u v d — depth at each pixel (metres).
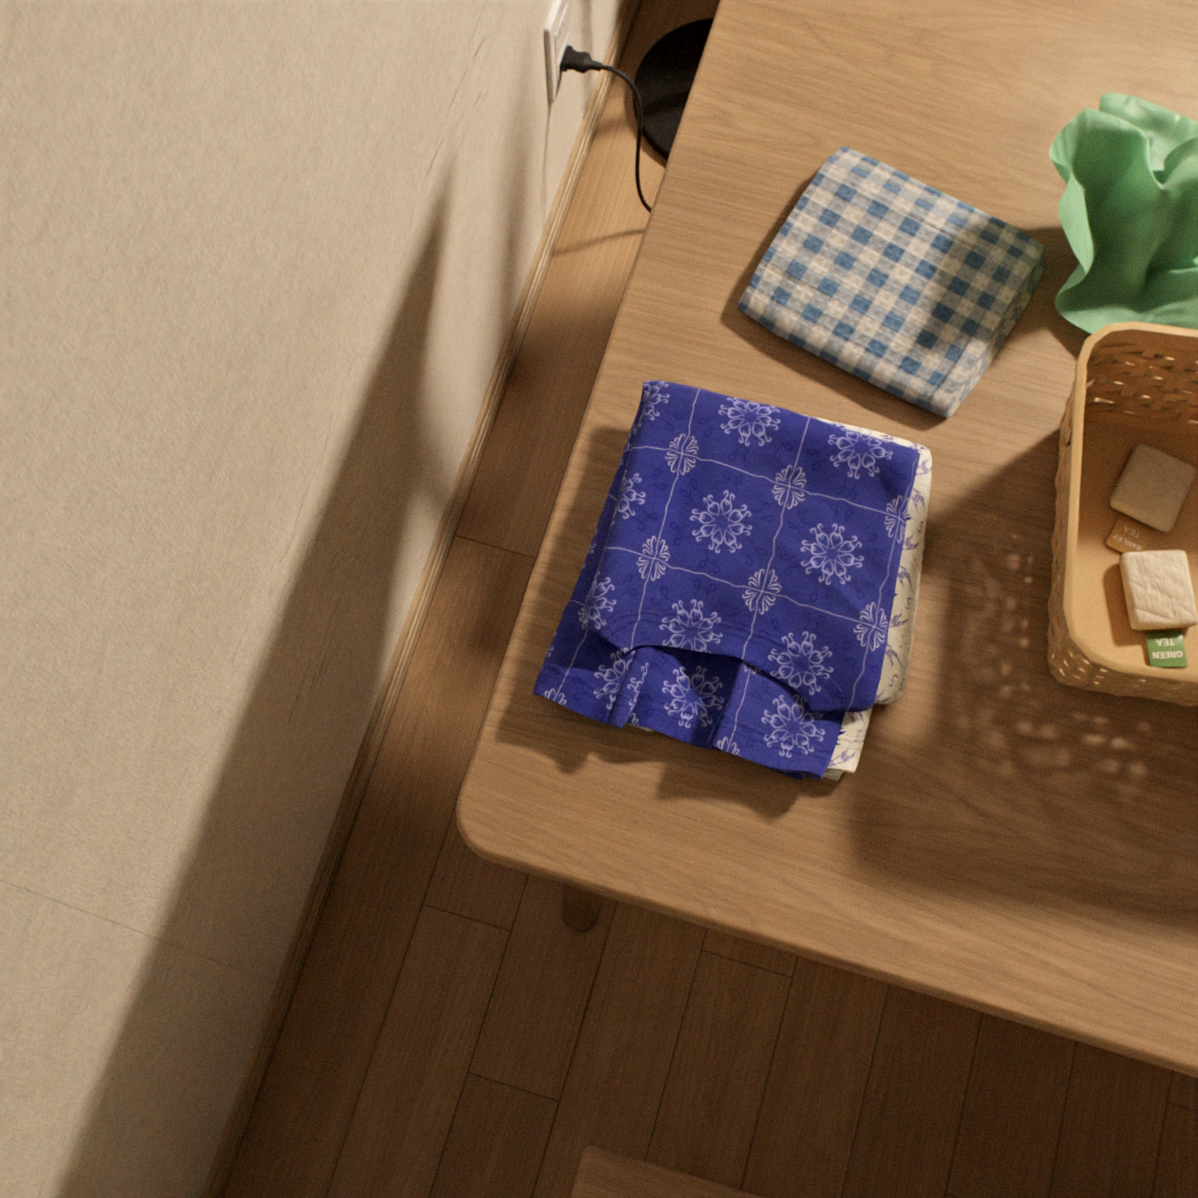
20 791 0.832
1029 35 1.109
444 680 1.688
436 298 1.408
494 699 0.949
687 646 0.940
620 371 1.021
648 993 1.581
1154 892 0.912
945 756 0.938
